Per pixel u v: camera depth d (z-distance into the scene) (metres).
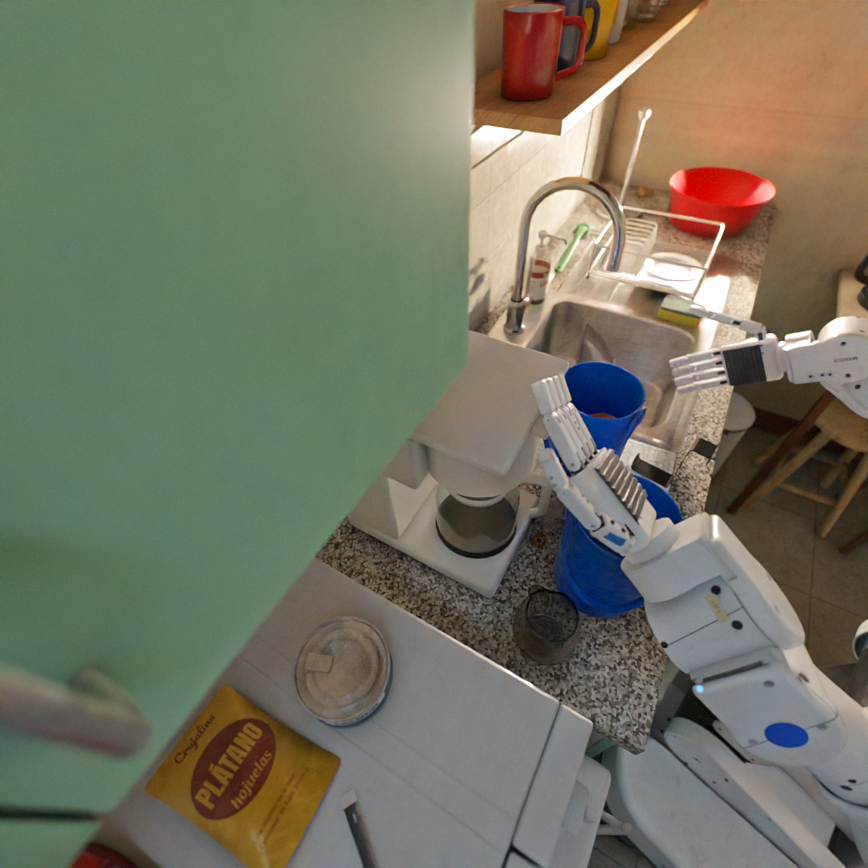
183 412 0.140
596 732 0.632
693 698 0.969
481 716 0.409
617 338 1.196
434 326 0.268
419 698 0.421
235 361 0.150
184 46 0.105
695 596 0.395
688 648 0.392
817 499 1.627
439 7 0.174
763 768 0.997
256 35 0.118
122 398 0.122
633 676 0.623
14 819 0.141
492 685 0.425
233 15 0.111
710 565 0.377
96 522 0.128
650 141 1.540
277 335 0.162
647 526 0.407
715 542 0.371
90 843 0.353
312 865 0.351
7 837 0.140
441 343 0.285
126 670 0.157
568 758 0.388
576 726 0.403
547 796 0.373
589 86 0.701
